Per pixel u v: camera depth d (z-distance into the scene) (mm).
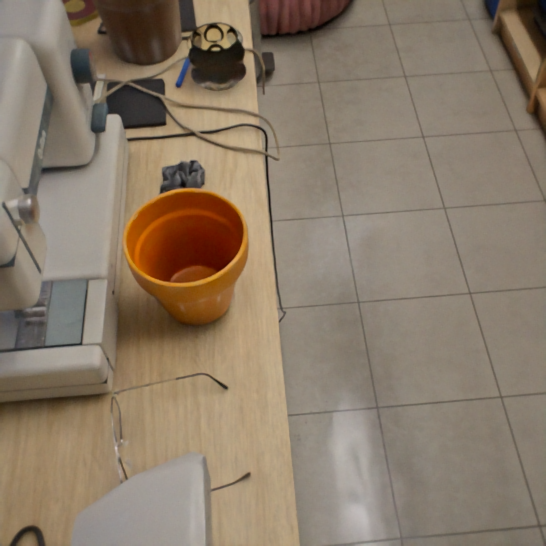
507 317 1708
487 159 2036
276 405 762
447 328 1692
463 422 1545
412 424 1544
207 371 788
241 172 975
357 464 1492
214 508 696
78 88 816
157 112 1040
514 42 2213
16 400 757
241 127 1031
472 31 2410
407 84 2245
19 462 727
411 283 1774
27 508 698
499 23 2363
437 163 2029
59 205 844
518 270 1793
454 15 2469
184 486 445
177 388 776
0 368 710
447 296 1748
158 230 800
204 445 735
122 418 755
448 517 1422
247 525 685
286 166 2031
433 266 1805
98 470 721
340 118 2152
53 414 759
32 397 754
